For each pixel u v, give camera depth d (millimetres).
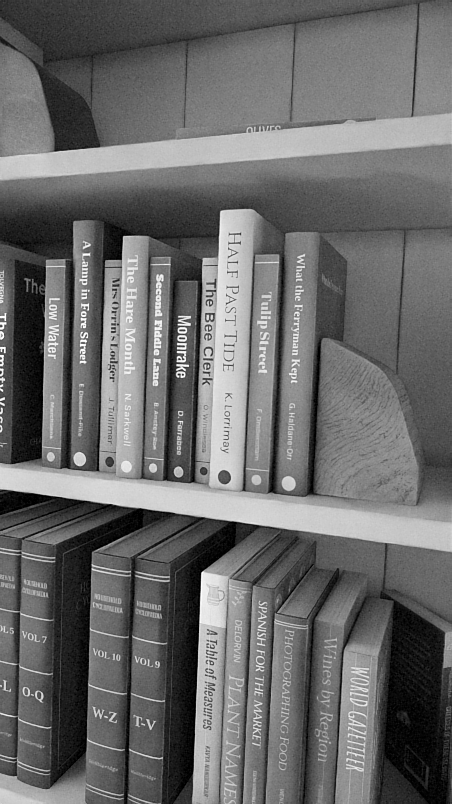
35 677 597
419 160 463
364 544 731
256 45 749
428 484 582
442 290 687
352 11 701
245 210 498
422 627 617
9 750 616
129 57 811
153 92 801
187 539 632
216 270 525
